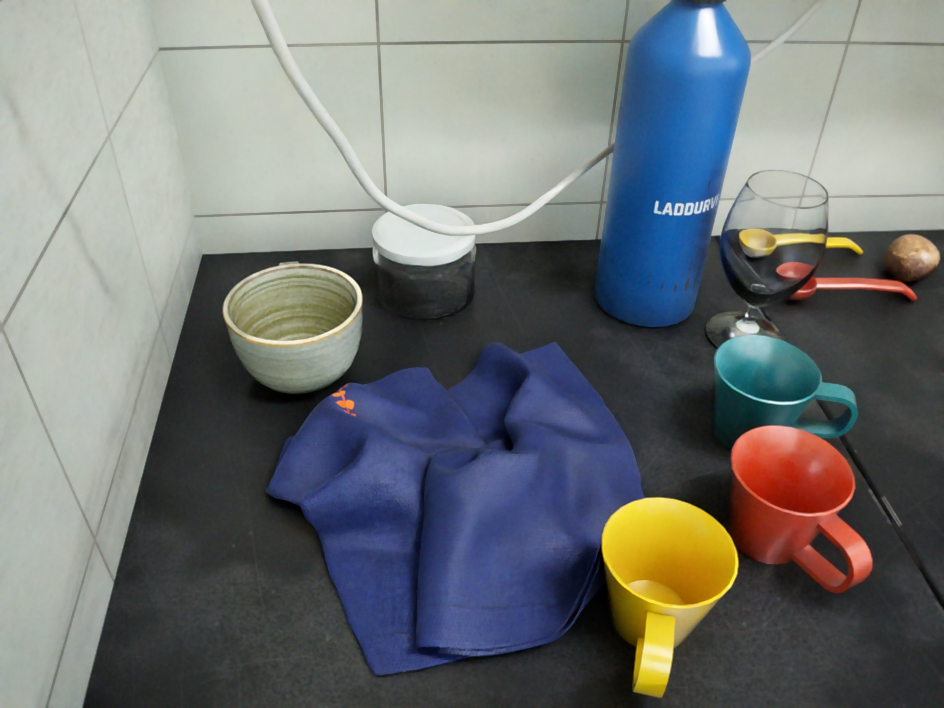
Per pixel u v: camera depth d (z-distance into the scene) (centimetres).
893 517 52.8
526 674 43.8
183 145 68.0
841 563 49.9
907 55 69.6
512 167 72.7
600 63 67.4
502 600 45.9
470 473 48.2
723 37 54.0
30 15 39.3
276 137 68.5
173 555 49.1
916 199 79.5
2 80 36.2
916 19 67.6
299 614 46.3
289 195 72.1
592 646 45.2
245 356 56.8
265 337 63.1
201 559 49.0
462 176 72.8
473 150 71.3
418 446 55.3
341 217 74.1
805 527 45.8
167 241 63.2
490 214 75.6
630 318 67.7
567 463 53.6
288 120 67.7
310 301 63.7
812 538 47.6
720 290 72.5
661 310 66.6
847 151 75.2
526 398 56.2
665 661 39.1
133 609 46.1
